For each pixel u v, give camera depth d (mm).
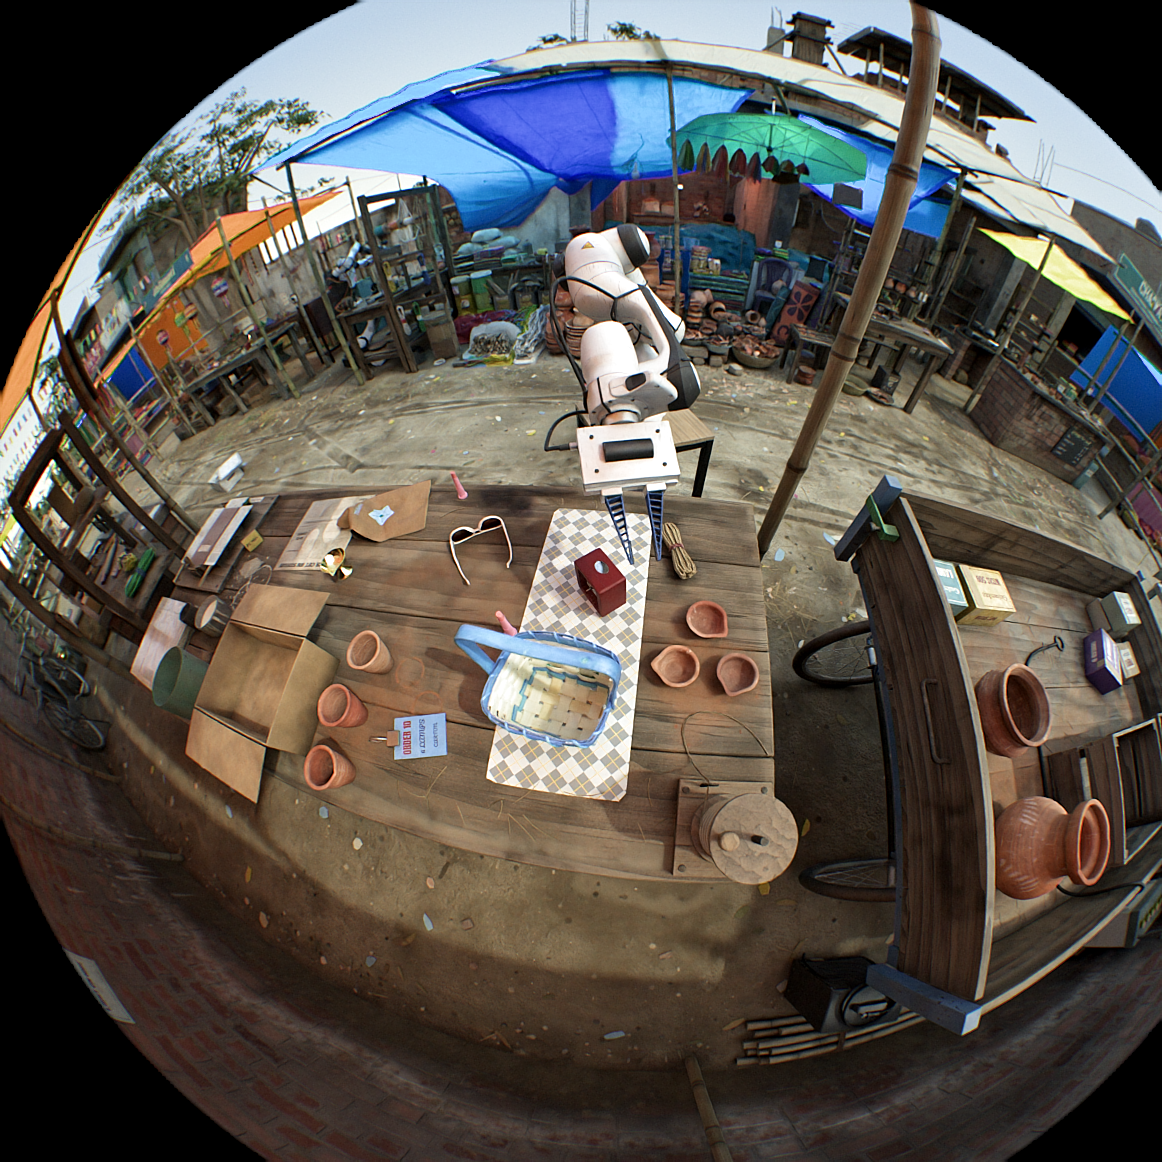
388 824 469
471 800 504
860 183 1826
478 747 548
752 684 584
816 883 775
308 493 866
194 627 587
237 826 936
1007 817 416
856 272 2685
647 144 2018
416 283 2480
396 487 860
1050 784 493
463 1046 634
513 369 2767
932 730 462
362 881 949
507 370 2760
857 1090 389
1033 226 1052
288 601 557
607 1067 661
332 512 818
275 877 869
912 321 2358
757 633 666
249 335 2439
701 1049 706
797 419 2443
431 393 2600
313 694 532
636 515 804
